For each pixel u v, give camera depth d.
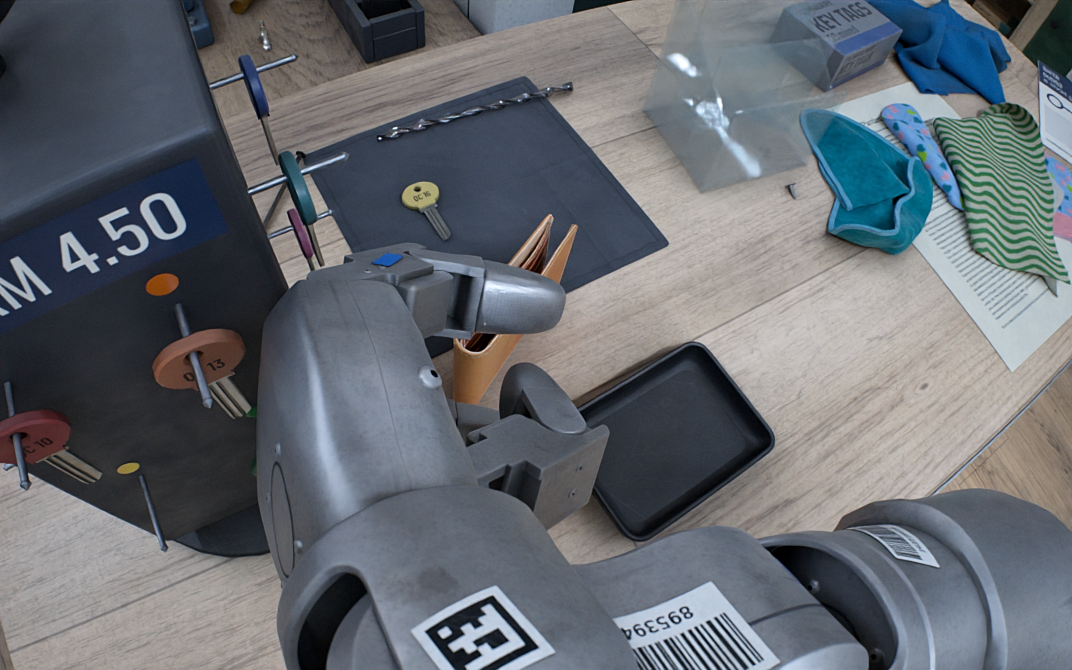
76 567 0.338
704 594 0.109
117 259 0.153
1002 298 0.496
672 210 0.503
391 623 0.092
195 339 0.172
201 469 0.276
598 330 0.447
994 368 0.462
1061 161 0.604
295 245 0.459
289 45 0.649
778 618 0.103
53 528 0.347
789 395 0.436
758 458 0.393
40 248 0.135
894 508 0.157
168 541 0.354
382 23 0.606
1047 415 1.496
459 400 0.398
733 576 0.113
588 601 0.103
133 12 0.157
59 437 0.169
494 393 0.419
